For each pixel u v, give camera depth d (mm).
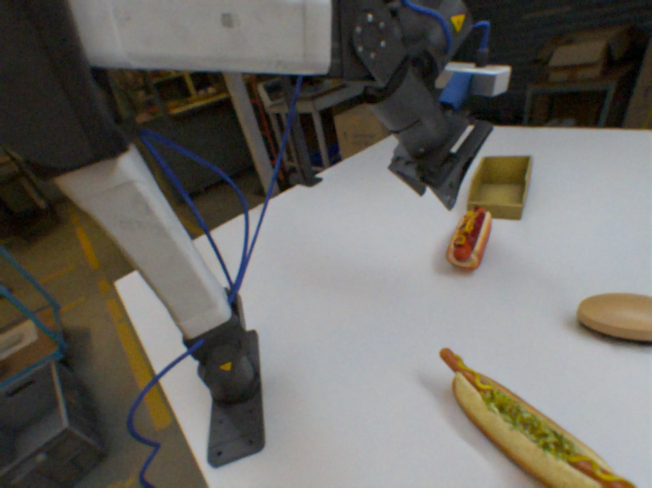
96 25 200
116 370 1647
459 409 364
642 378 349
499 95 3443
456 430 347
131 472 1191
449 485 308
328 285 596
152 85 3008
